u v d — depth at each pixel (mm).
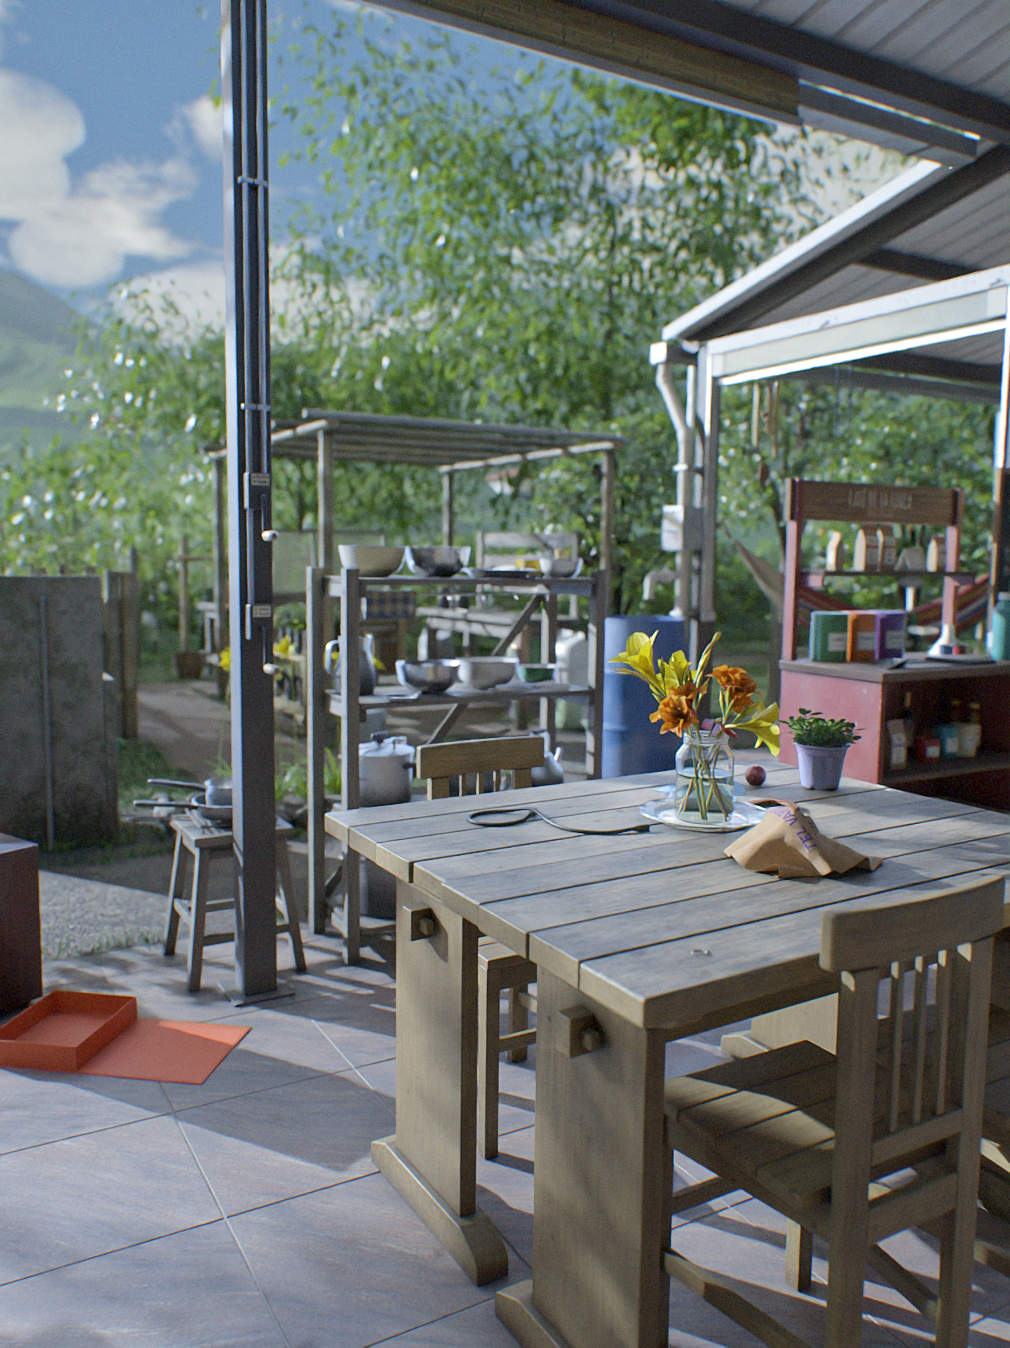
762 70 3860
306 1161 2265
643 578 10085
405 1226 2050
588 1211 1581
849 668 3934
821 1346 1749
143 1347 1730
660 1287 1709
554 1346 1649
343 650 3265
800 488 4132
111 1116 2438
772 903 1623
